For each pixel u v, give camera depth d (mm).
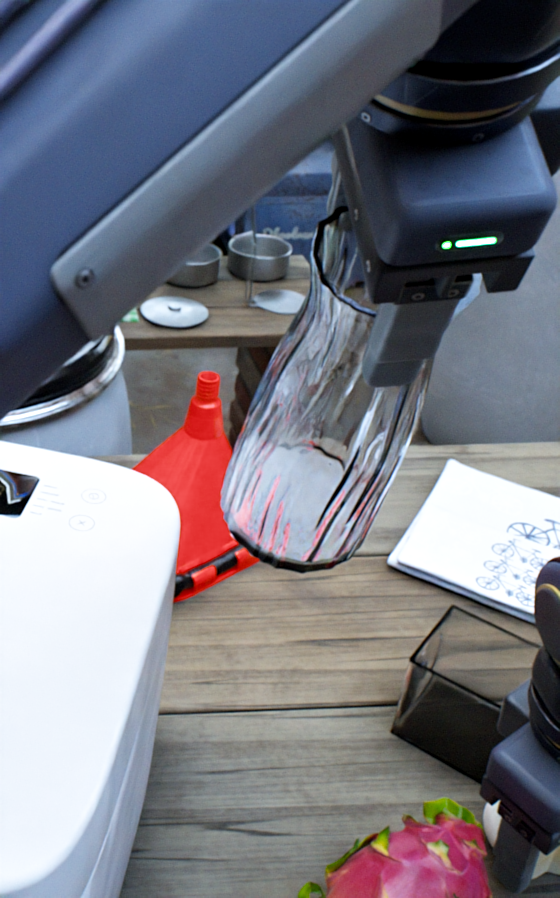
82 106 202
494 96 285
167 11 202
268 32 205
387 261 319
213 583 919
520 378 2564
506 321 2526
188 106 205
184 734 776
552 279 2427
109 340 1413
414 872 597
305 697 807
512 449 1102
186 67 203
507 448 1103
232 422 2306
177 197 210
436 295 346
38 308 210
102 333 231
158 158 207
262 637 863
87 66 203
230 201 224
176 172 207
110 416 1422
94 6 207
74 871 454
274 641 859
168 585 592
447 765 750
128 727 514
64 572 591
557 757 580
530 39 265
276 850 691
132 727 530
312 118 220
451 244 308
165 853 690
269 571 935
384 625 875
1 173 202
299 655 845
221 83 205
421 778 740
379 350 383
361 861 617
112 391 1435
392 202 304
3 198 203
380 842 619
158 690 641
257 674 828
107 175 206
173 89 204
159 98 204
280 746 766
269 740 770
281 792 731
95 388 1373
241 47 204
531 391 2567
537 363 2529
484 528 960
